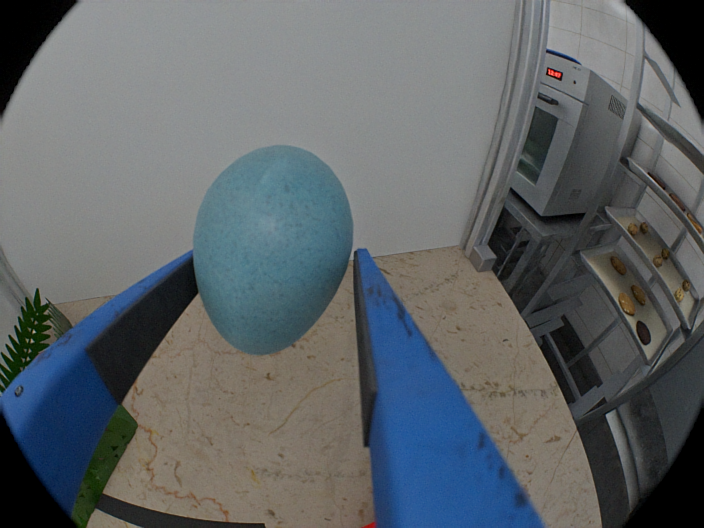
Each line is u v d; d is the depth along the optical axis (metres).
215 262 0.072
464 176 0.316
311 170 0.081
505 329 0.303
